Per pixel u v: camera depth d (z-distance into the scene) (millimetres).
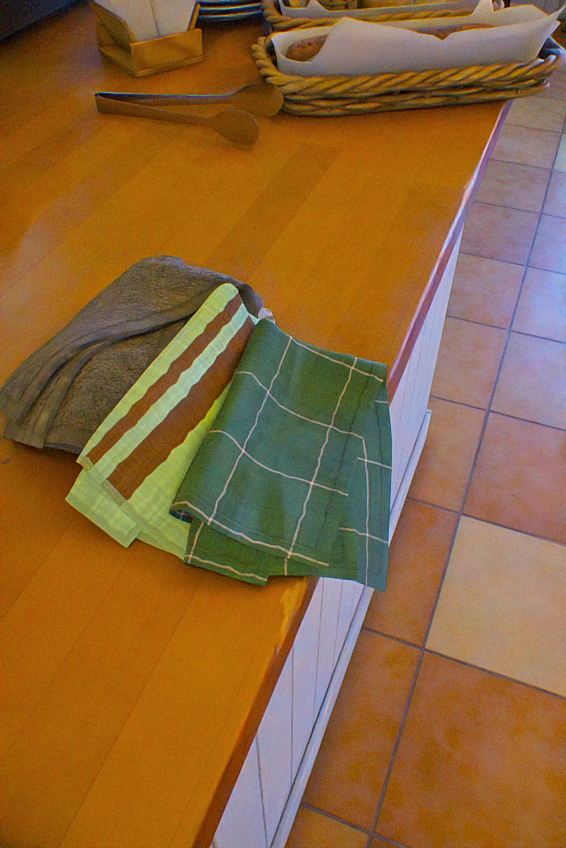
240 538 368
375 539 408
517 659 1292
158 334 441
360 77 718
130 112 744
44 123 748
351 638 1217
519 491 1559
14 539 386
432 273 556
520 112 2916
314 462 408
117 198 637
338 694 1250
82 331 430
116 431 374
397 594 1386
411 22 827
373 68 733
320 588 774
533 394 1768
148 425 383
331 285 544
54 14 998
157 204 630
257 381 414
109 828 288
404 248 579
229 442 384
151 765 305
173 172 670
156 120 750
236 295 429
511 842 1086
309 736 1098
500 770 1160
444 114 757
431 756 1176
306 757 1082
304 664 818
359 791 1140
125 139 720
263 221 609
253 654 340
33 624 351
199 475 370
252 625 350
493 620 1346
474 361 1854
